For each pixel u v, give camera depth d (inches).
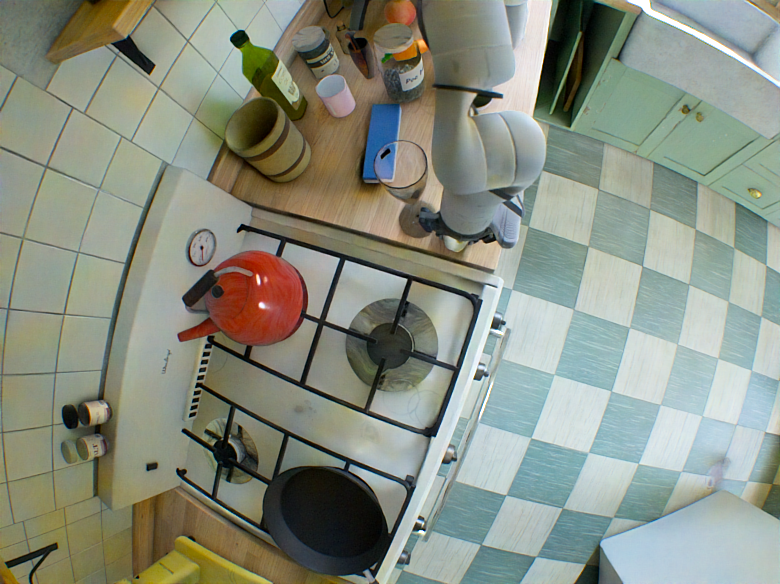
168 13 15.91
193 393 27.35
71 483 17.14
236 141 24.32
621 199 56.12
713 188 47.91
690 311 50.66
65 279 16.05
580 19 35.11
